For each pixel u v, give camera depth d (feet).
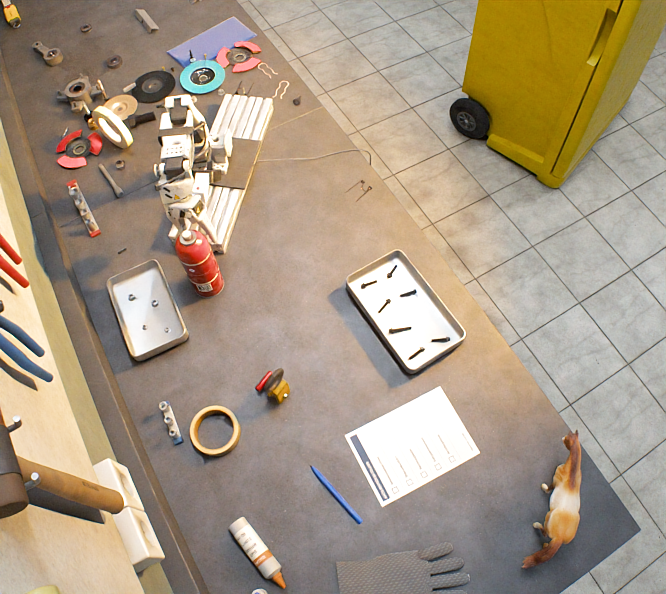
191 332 3.814
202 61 4.967
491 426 3.477
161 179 3.323
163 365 3.710
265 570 3.034
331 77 9.031
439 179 8.030
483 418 3.502
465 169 8.106
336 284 3.956
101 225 4.235
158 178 4.426
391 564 3.091
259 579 3.103
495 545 3.154
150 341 3.752
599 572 5.631
